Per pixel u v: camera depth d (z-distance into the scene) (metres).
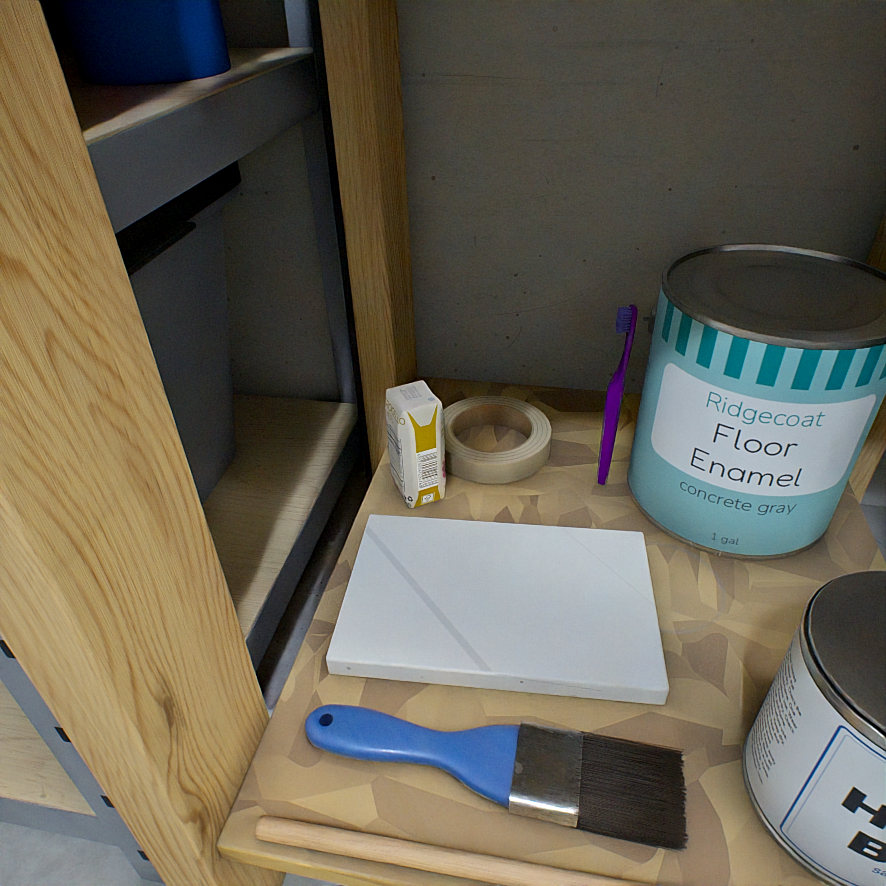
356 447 0.799
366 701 0.434
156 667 0.295
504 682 0.431
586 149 0.617
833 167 0.587
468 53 0.589
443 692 0.438
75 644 0.247
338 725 0.405
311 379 0.832
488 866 0.344
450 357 0.775
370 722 0.406
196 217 0.532
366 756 0.394
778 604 0.488
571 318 0.718
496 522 0.565
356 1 0.484
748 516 0.498
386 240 0.590
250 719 0.399
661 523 0.549
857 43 0.533
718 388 0.455
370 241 0.590
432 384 0.744
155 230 0.473
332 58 0.509
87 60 0.449
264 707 0.418
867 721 0.285
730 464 0.479
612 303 0.699
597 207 0.645
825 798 0.319
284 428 0.783
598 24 0.558
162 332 0.538
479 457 0.597
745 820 0.370
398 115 0.591
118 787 0.318
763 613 0.482
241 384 0.858
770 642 0.462
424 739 0.398
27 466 0.212
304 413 0.807
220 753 0.364
